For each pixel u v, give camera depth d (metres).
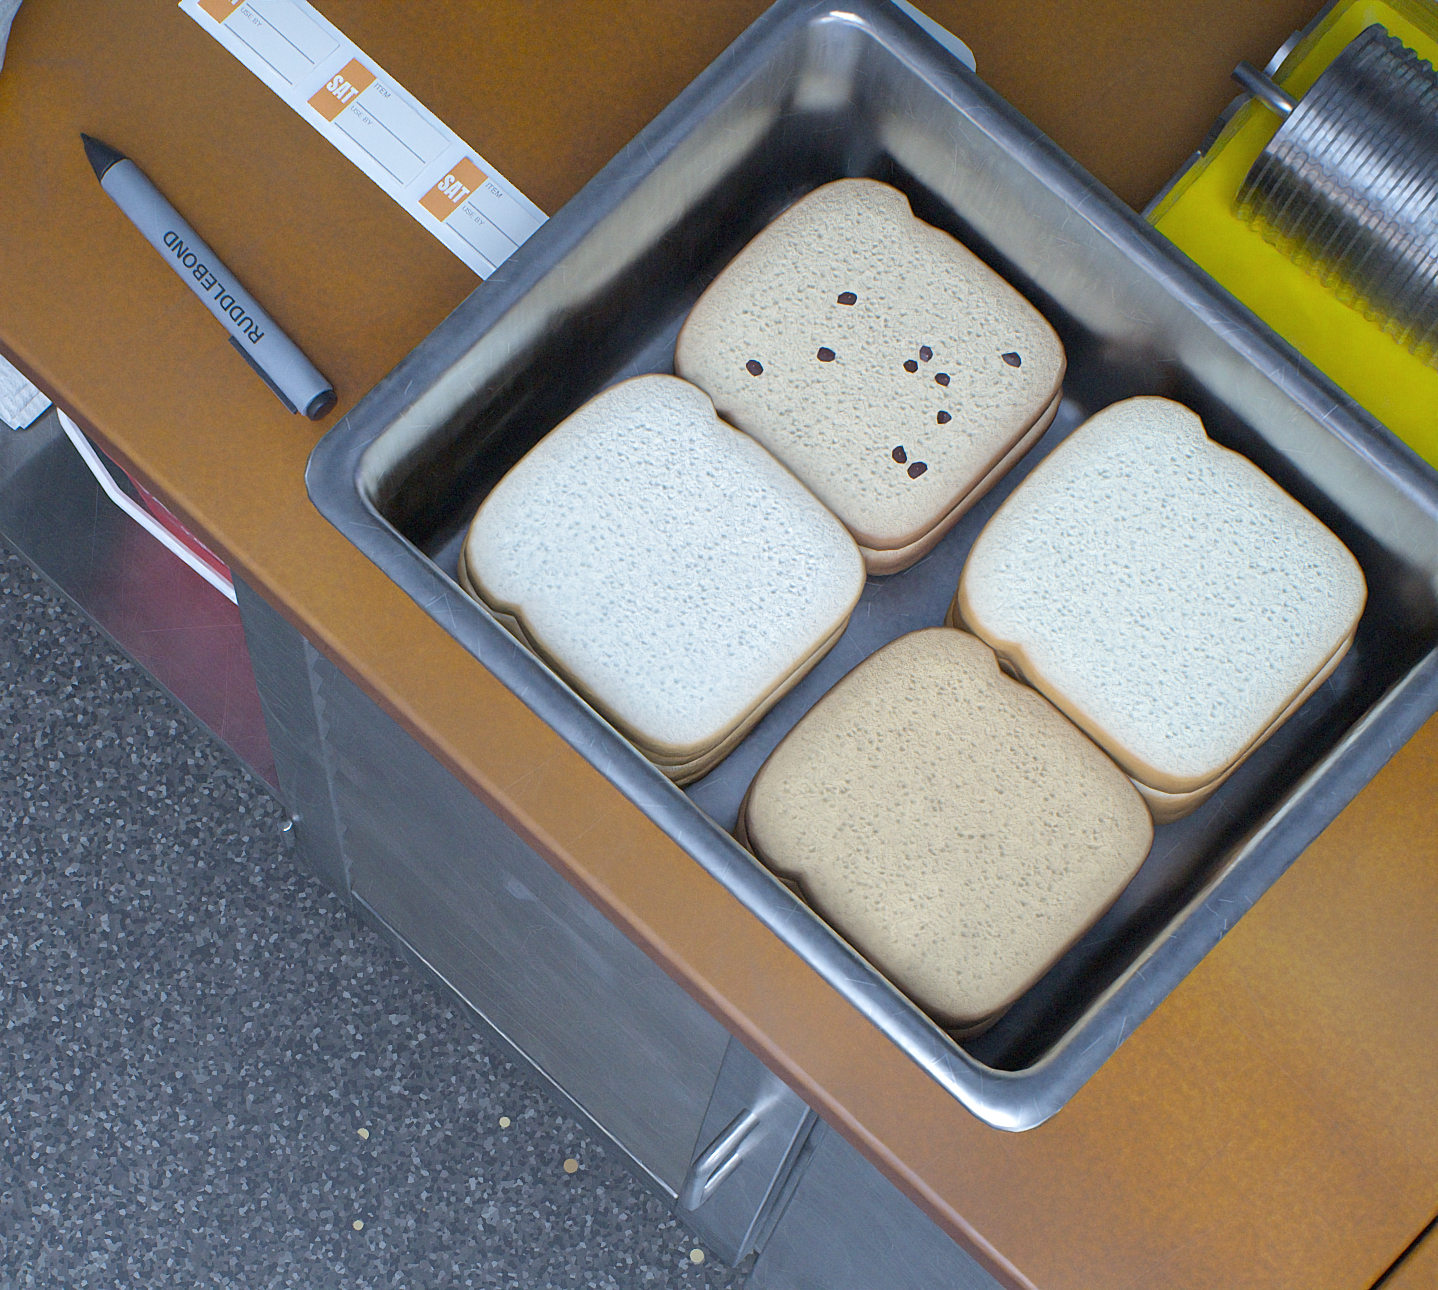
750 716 1.148
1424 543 1.106
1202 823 1.171
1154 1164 1.146
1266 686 1.117
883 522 1.150
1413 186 1.122
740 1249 1.744
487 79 1.231
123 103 1.228
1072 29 1.237
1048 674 1.117
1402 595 1.139
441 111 1.228
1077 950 1.161
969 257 1.170
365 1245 2.026
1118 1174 1.145
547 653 1.122
